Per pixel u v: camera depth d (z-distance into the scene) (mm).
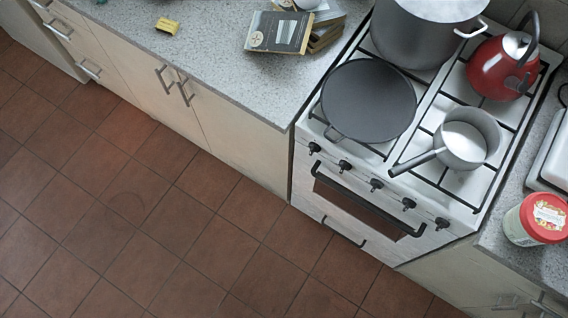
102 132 2009
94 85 2103
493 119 964
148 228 1842
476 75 1043
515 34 986
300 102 1078
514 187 998
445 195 1016
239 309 1722
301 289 1752
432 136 1039
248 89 1091
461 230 1023
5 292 1737
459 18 908
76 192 1899
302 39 1031
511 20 1115
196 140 1806
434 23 917
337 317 1713
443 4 915
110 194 1897
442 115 1095
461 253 1123
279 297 1740
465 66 1151
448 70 1145
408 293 1748
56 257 1792
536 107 1118
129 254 1800
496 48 991
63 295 1735
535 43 905
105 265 1782
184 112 1547
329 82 1076
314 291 1750
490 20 1135
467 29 975
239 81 1099
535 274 924
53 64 2086
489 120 974
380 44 1081
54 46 1763
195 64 1118
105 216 1860
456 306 1612
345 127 1030
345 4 1194
